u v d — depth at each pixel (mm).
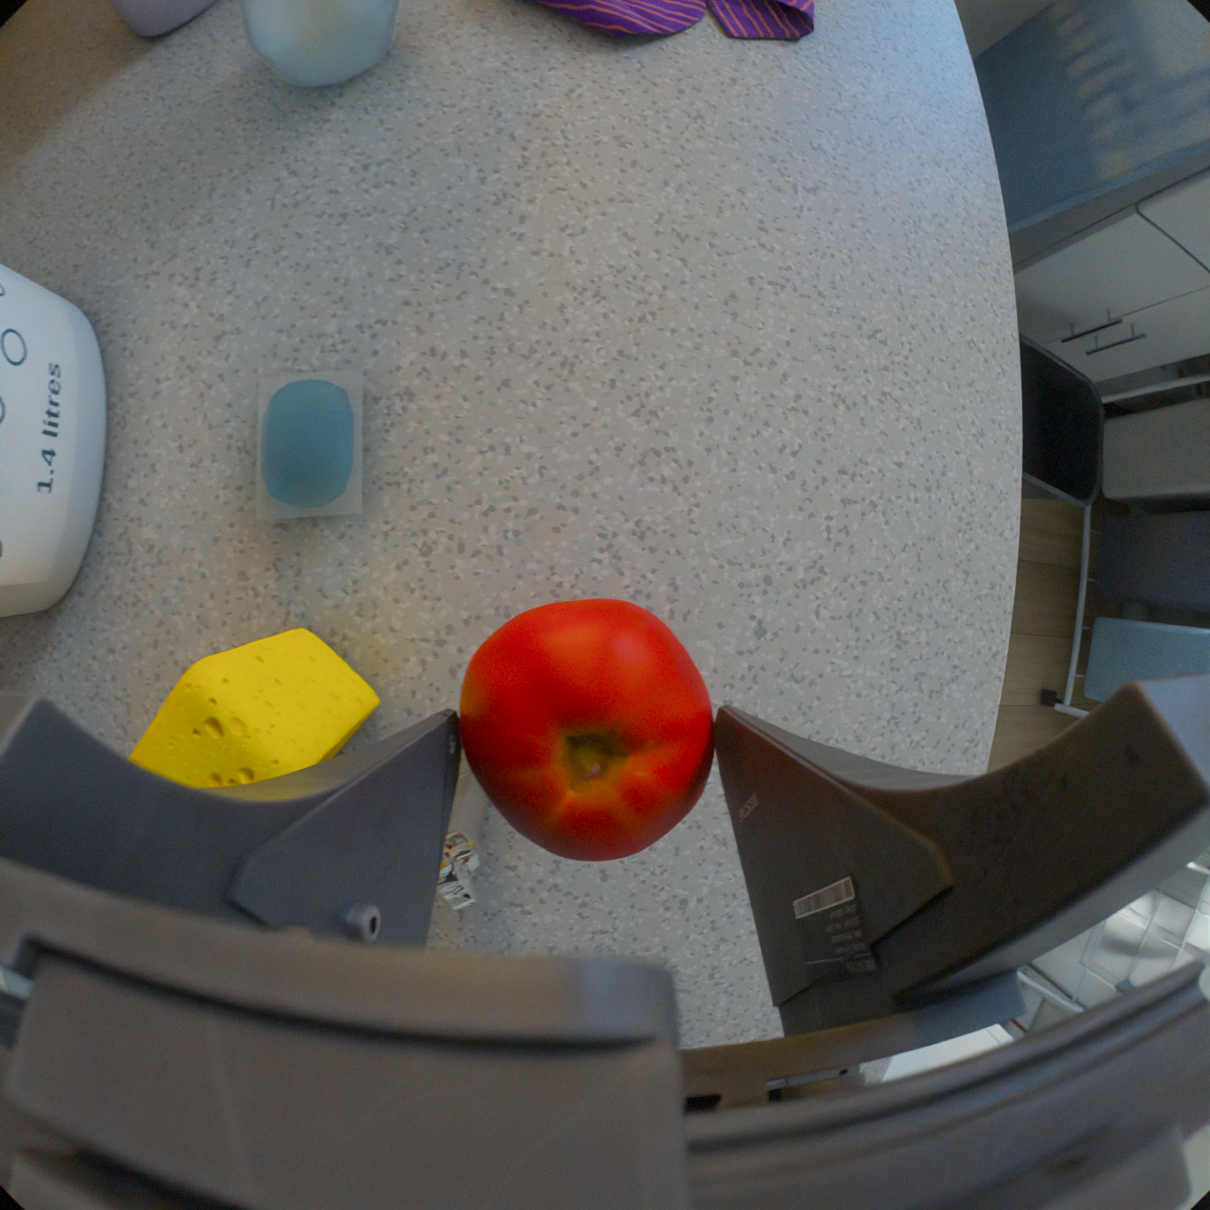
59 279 158
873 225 206
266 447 182
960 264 213
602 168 189
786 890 92
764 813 104
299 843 59
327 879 65
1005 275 217
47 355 130
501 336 191
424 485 192
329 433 185
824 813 78
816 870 80
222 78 159
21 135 140
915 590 221
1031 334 964
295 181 172
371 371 185
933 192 209
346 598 191
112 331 166
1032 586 1265
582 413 197
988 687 232
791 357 206
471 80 177
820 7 192
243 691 119
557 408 196
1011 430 223
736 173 196
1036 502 1247
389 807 89
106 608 177
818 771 81
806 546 212
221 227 170
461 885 130
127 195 159
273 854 53
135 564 177
